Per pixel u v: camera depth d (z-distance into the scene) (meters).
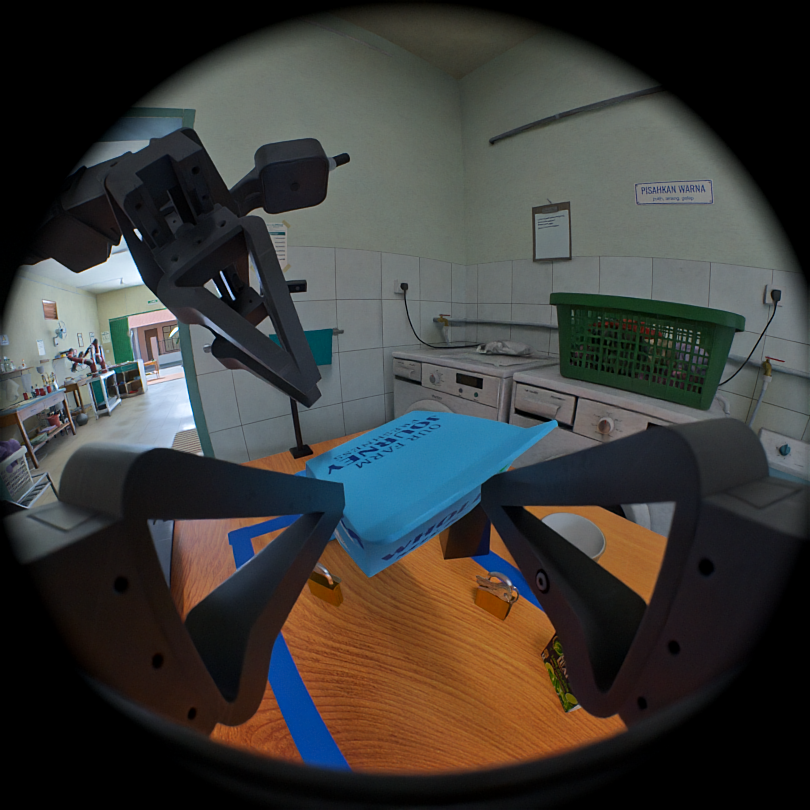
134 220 0.058
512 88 0.916
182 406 4.104
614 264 0.965
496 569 0.416
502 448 0.103
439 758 0.162
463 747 0.172
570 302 0.639
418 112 1.086
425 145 1.197
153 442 2.670
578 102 0.730
